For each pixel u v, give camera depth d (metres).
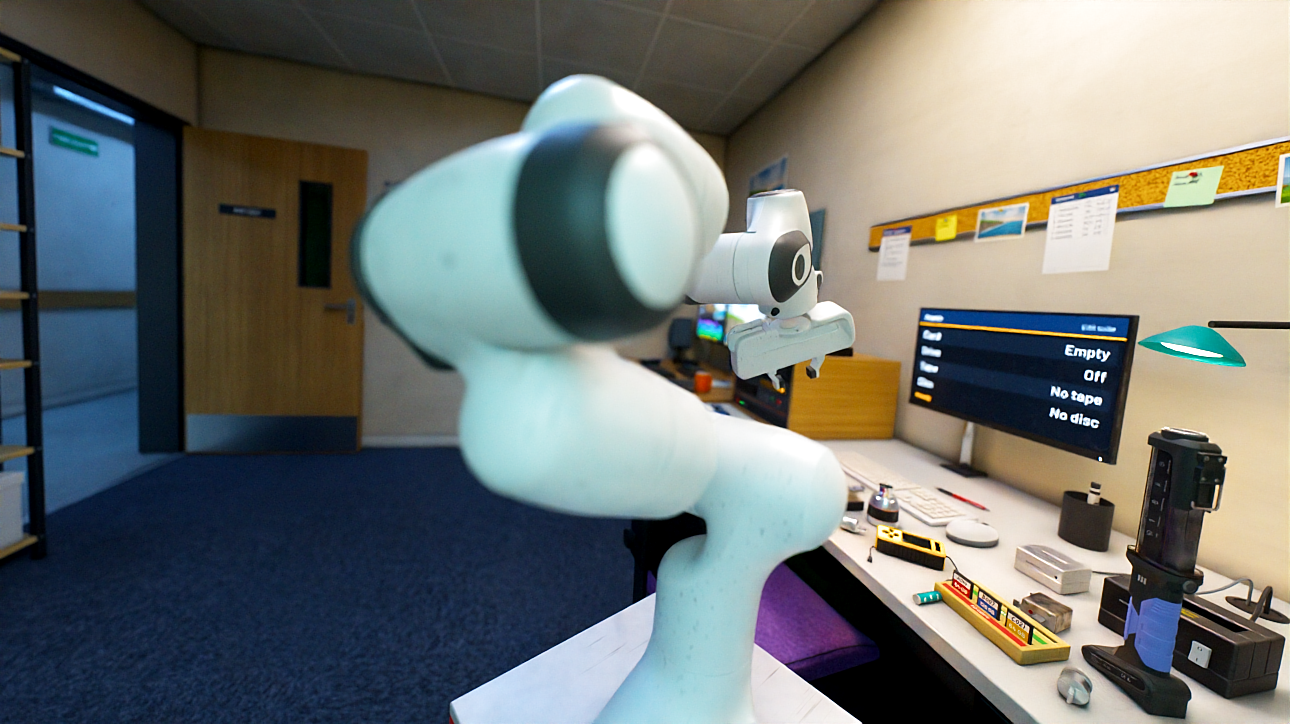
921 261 1.626
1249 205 0.865
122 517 2.044
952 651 0.619
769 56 2.391
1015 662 0.598
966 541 0.899
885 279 1.778
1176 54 0.980
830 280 2.150
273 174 2.739
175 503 2.198
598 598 1.732
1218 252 0.902
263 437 2.857
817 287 0.681
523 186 0.165
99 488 2.285
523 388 0.227
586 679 0.573
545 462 0.222
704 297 0.588
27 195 1.612
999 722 0.685
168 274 2.704
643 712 0.431
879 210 1.851
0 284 3.110
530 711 0.523
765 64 2.472
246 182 2.711
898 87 1.785
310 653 1.381
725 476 0.403
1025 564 0.813
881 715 1.312
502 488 0.233
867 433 1.627
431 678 1.325
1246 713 0.542
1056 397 1.031
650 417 0.270
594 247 0.160
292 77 2.840
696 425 0.321
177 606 1.532
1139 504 0.999
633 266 0.170
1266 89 0.852
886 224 1.792
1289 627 0.716
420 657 1.397
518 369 0.228
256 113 2.814
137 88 2.340
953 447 1.458
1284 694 0.577
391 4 2.184
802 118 2.480
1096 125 1.119
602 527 2.271
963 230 1.453
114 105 2.382
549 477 0.227
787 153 2.612
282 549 1.894
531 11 2.158
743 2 1.984
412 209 0.204
